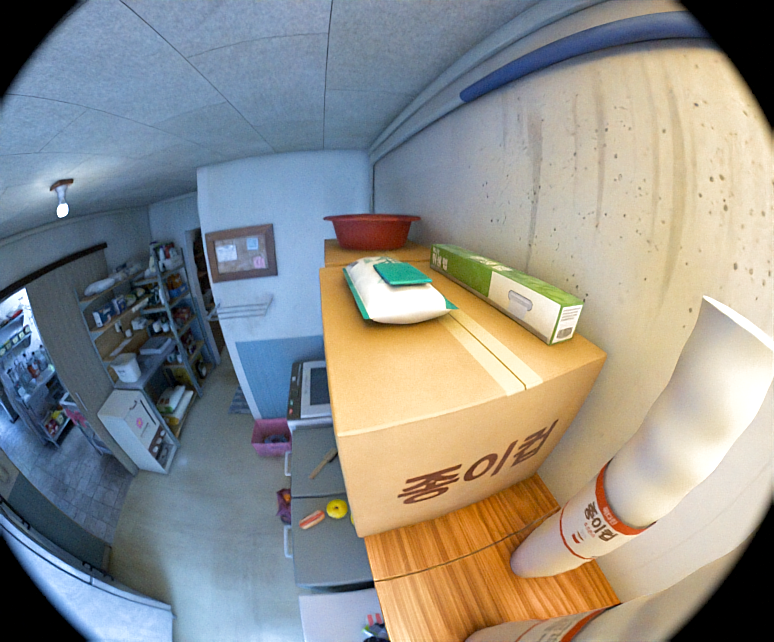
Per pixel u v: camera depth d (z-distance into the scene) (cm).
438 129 53.2
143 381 153.1
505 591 14.8
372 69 41.7
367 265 31.8
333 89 52.5
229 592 75.5
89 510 69.4
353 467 15.5
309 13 18.8
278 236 151.4
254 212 140.6
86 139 23.6
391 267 27.9
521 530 22.7
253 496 157.3
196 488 149.1
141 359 180.6
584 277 23.9
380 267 27.9
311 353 194.4
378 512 20.7
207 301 343.4
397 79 47.0
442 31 24.3
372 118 80.2
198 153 88.3
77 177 39.7
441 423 15.6
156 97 28.1
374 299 24.2
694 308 9.7
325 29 24.2
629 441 10.3
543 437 23.1
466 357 20.8
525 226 33.1
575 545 10.0
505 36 19.4
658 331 14.1
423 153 65.0
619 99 10.8
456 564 20.0
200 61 23.3
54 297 74.9
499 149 34.3
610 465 11.0
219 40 19.2
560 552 11.3
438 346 22.5
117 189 88.3
